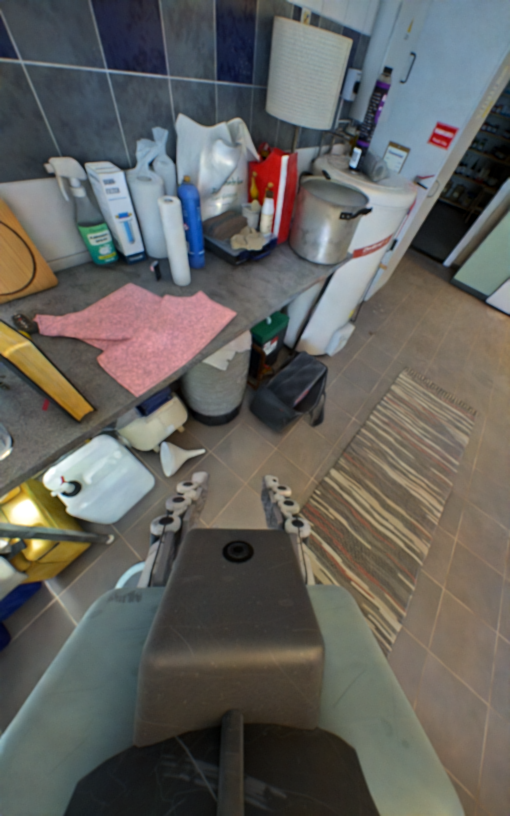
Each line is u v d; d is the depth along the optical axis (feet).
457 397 6.969
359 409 6.143
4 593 2.697
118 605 0.216
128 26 2.044
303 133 4.199
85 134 2.225
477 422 6.570
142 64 2.237
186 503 0.493
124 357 2.147
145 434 4.063
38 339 2.154
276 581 0.176
